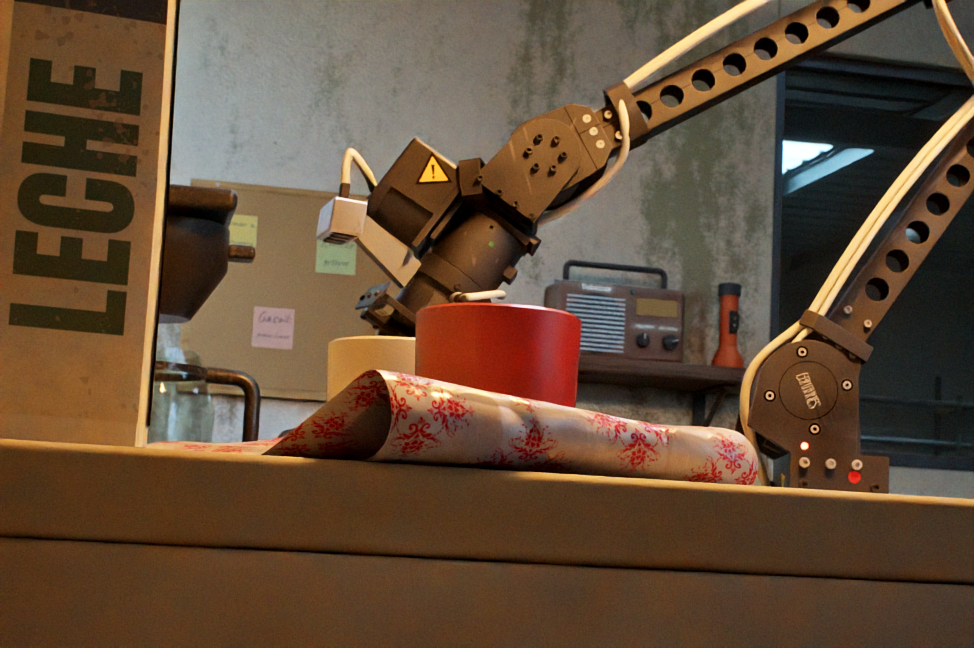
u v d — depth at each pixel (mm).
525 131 1385
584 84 3701
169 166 661
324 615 586
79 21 640
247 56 3536
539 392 855
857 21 1421
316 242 3509
